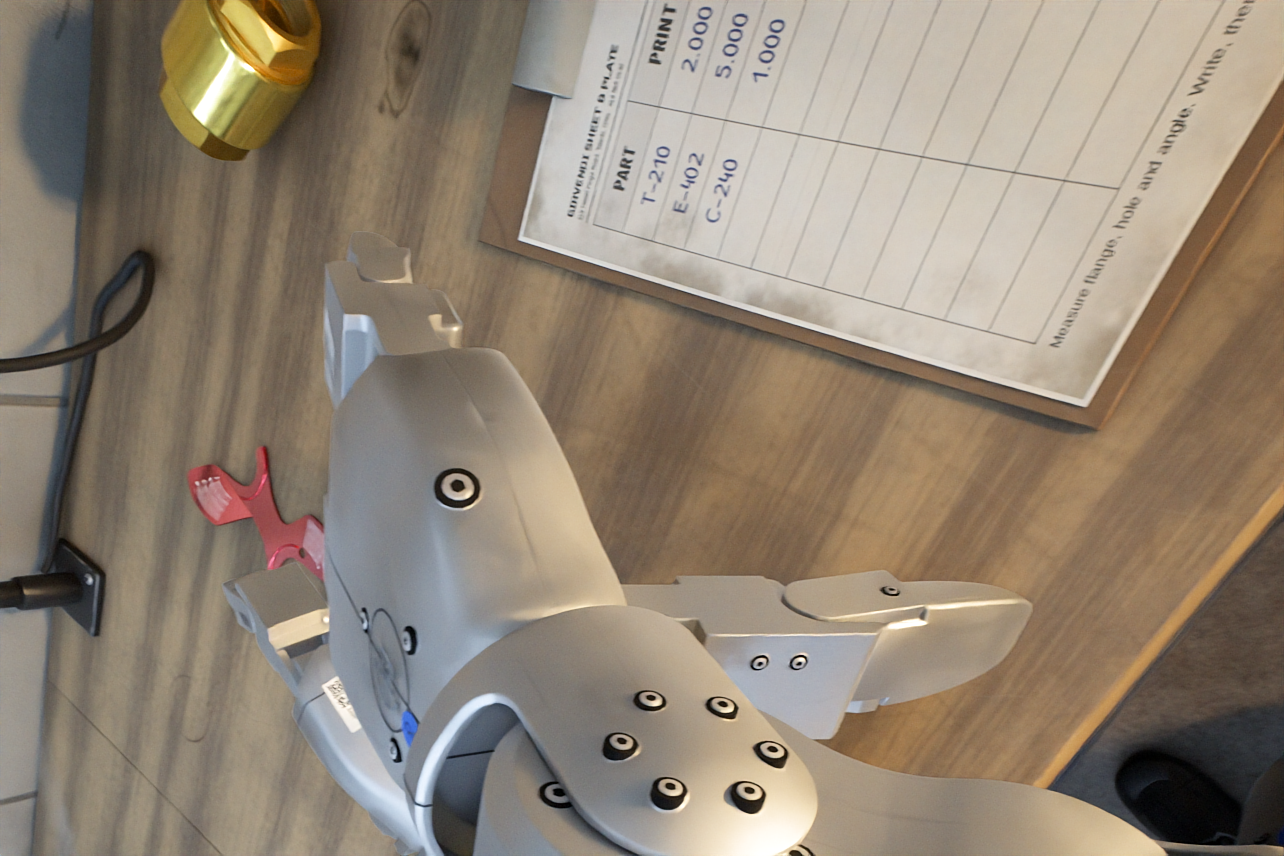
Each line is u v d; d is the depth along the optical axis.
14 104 0.730
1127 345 0.385
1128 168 0.373
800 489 0.478
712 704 0.155
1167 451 0.387
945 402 0.430
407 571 0.191
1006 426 0.418
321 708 0.387
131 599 0.884
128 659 0.912
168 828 0.941
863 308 0.438
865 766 0.159
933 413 0.434
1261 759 1.122
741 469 0.494
